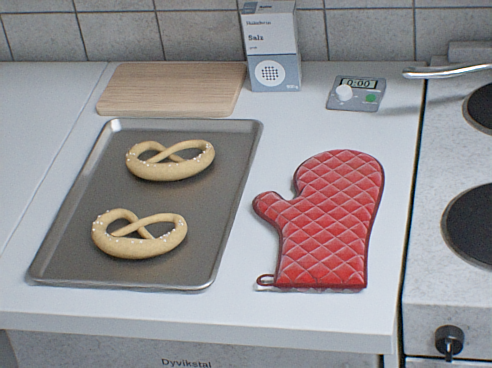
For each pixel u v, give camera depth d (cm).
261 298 135.8
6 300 142.0
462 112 160.5
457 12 169.5
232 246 144.7
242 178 156.2
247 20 166.6
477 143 154.1
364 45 177.1
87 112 177.0
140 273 142.6
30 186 162.2
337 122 165.1
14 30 190.3
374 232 143.2
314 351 138.8
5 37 191.9
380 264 138.0
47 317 139.6
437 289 131.3
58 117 177.0
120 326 137.7
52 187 161.3
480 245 135.5
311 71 178.1
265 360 142.0
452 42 171.7
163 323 135.5
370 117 165.1
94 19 185.2
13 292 143.1
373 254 139.7
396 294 133.3
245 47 182.3
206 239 146.4
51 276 144.5
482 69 153.4
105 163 164.2
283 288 135.8
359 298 133.5
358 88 168.8
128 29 185.0
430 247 137.6
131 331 137.9
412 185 153.3
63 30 188.1
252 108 171.5
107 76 185.6
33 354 151.9
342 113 167.0
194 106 171.3
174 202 154.0
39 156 168.4
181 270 142.0
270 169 157.6
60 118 176.7
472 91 164.2
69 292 141.6
